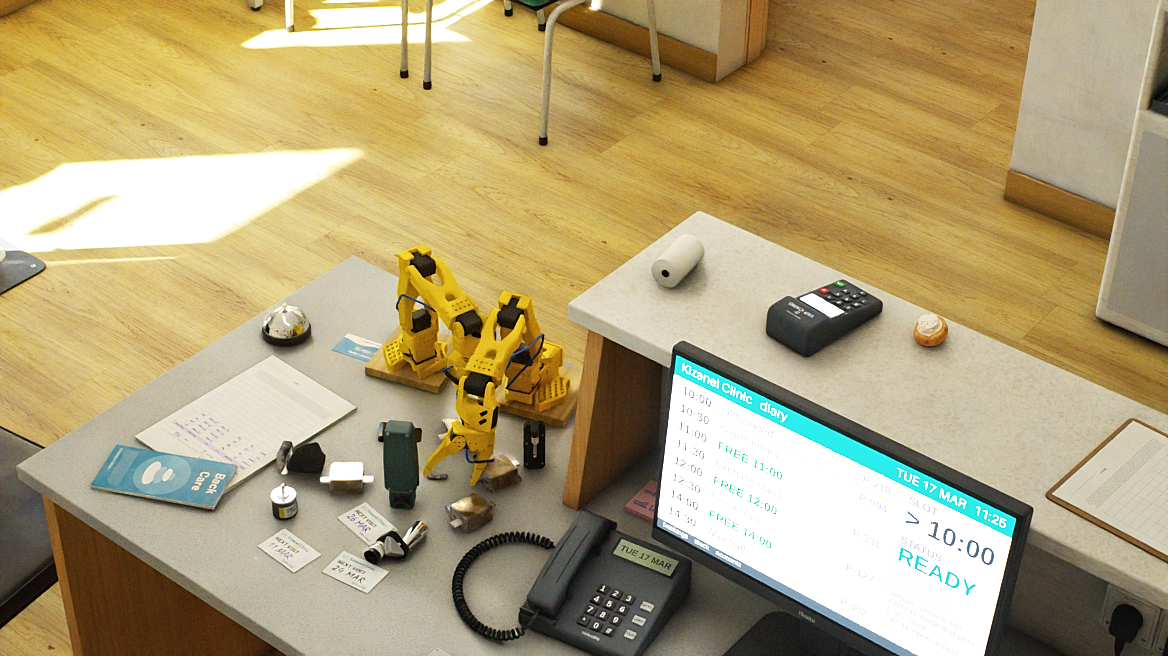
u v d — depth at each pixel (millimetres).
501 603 2959
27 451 3674
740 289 2987
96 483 3150
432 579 2997
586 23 5914
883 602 2661
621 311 2938
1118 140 4945
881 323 2923
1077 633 2856
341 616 2932
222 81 5681
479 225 5105
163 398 3336
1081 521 2581
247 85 5664
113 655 3515
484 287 4886
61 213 5125
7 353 4647
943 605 2596
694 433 2761
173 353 4656
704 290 2983
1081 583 2806
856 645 2725
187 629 3658
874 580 2655
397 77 5711
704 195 5233
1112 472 2653
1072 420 2748
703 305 2953
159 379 3377
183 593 3607
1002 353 2869
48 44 5846
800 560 2728
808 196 5237
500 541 3051
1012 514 2466
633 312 2936
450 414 3313
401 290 3243
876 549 2631
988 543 2508
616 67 5775
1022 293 4899
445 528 3089
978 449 2695
